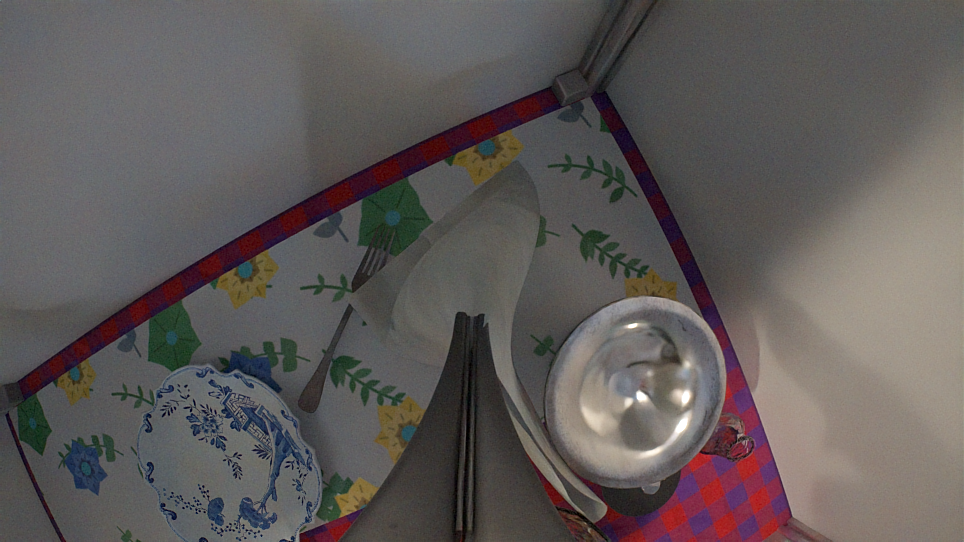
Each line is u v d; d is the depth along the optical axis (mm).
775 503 453
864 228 229
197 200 309
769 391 419
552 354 444
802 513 427
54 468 383
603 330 304
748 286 387
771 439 448
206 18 159
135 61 155
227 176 304
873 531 302
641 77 393
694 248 455
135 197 251
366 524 77
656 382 336
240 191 339
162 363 410
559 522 83
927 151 165
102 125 175
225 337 419
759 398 444
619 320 305
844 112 207
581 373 307
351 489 418
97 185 213
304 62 232
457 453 96
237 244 427
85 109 158
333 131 333
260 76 222
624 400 341
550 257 451
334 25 215
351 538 74
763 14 226
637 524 438
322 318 429
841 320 280
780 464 445
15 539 311
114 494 390
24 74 116
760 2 223
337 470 418
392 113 356
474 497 88
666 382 331
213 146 258
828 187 246
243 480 398
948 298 181
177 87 188
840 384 304
